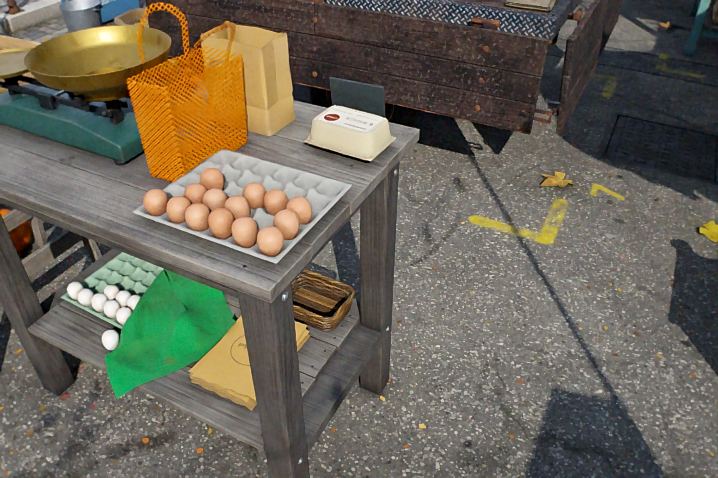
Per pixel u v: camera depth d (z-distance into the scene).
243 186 1.117
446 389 1.803
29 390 1.781
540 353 1.917
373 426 1.697
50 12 4.710
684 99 3.514
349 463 1.602
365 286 1.543
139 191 1.123
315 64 2.528
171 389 1.428
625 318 2.044
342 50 2.436
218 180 1.071
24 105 1.256
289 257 0.968
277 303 1.009
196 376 1.416
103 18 4.542
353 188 1.134
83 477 1.555
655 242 2.389
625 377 1.837
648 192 2.686
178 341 1.533
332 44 2.443
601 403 1.759
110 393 1.779
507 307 2.087
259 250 0.957
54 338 1.555
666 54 4.125
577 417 1.720
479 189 2.695
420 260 2.292
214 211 0.969
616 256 2.316
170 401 1.401
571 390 1.798
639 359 1.895
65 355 1.896
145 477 1.560
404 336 1.976
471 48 2.188
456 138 3.082
